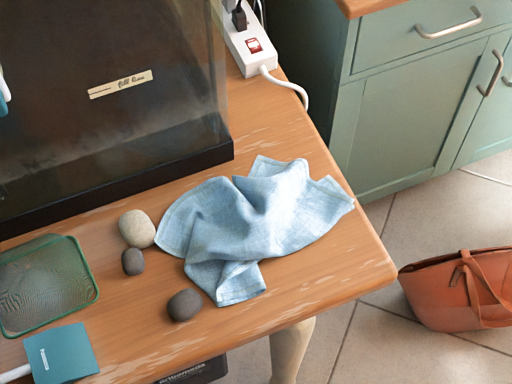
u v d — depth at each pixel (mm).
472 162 1770
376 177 1629
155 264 888
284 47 1442
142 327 847
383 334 1628
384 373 1583
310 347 1613
